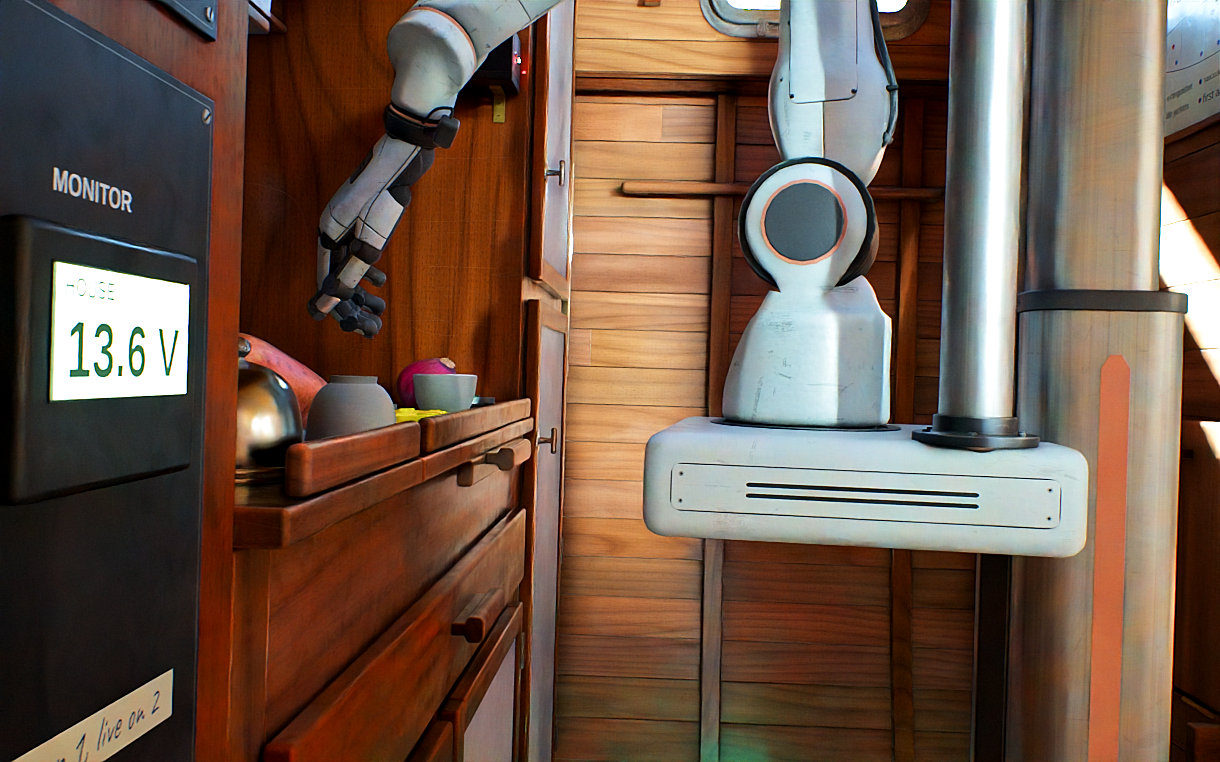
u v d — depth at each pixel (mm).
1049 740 785
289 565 562
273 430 581
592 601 2226
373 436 634
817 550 2228
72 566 346
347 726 611
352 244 1048
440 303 1475
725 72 2085
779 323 856
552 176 1688
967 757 2142
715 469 746
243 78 480
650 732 2168
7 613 312
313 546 601
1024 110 845
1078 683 779
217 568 469
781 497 739
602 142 2257
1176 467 782
